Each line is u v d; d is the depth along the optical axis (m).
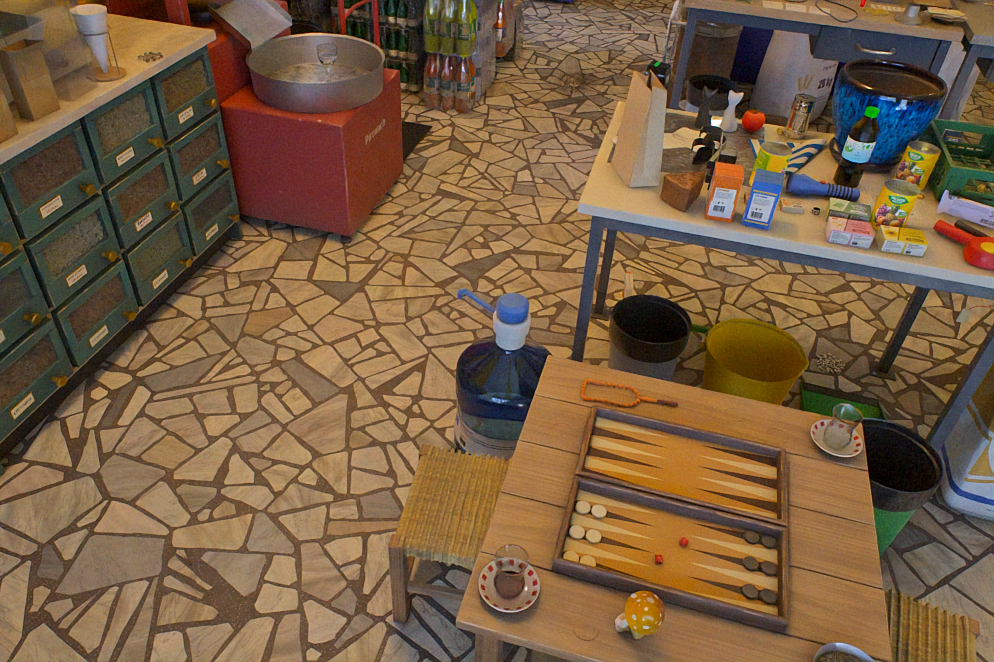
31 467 2.089
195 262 2.792
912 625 1.528
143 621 1.765
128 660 1.694
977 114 4.308
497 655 1.357
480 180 3.448
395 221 3.147
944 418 1.957
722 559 1.376
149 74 2.235
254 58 2.885
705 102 2.140
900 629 1.515
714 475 1.526
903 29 2.827
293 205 2.947
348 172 2.809
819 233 1.771
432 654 1.738
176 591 1.828
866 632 1.287
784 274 2.988
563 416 1.640
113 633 1.740
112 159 2.189
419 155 3.607
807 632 1.281
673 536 1.408
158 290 2.518
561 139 3.811
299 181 2.870
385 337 2.580
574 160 3.645
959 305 2.883
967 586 1.944
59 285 2.093
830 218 1.759
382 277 2.842
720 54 3.592
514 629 1.259
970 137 4.065
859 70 2.053
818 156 2.081
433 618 1.805
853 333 2.721
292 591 1.841
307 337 2.560
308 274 2.836
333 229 2.965
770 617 1.267
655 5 5.595
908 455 1.904
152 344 2.496
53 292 2.077
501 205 3.289
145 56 2.288
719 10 2.955
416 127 3.816
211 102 2.535
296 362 2.463
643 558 1.369
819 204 1.876
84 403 2.282
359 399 2.349
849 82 1.922
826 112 4.230
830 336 2.701
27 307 2.001
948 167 1.861
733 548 1.395
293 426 2.250
